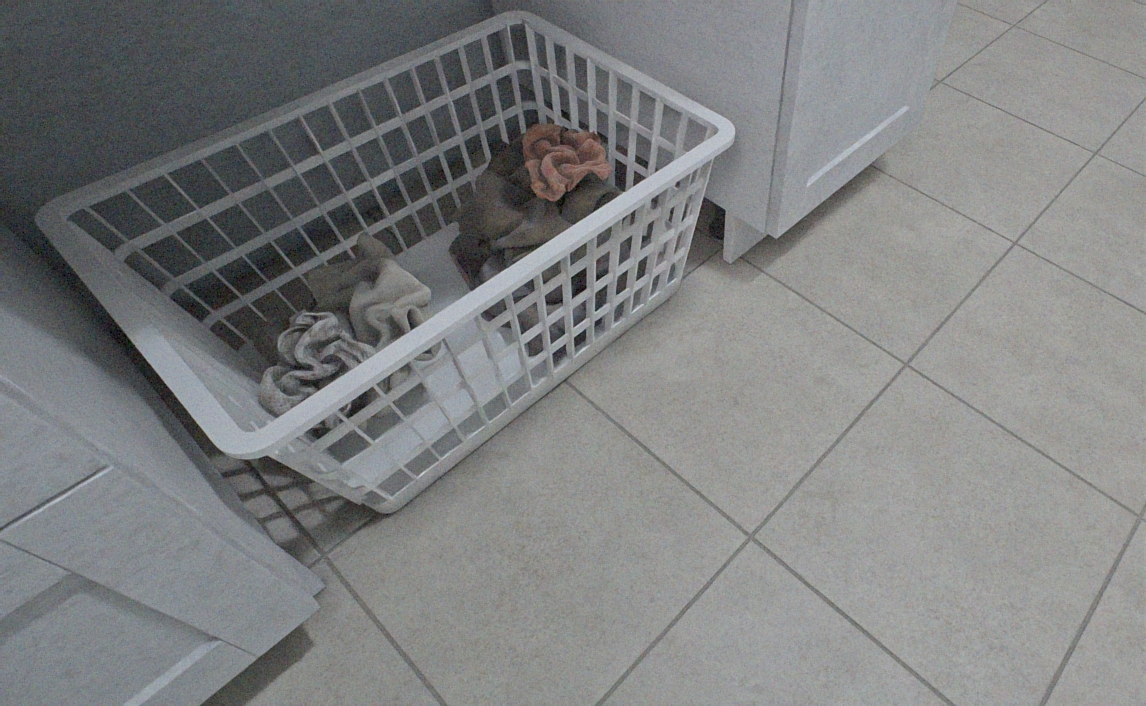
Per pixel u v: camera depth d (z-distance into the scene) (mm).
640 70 897
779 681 683
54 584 403
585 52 872
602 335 887
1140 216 1147
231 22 795
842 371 921
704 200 1118
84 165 766
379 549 744
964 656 706
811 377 912
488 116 1147
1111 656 713
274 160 918
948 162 1212
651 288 990
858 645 708
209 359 658
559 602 720
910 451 851
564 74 1020
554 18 954
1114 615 739
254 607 542
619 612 717
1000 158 1227
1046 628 727
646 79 840
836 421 872
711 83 823
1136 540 793
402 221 1057
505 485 798
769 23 711
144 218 839
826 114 849
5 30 664
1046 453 858
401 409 848
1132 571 770
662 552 758
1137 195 1181
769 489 811
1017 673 698
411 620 701
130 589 444
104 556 416
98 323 765
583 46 881
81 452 371
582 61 970
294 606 578
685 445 841
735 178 900
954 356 945
